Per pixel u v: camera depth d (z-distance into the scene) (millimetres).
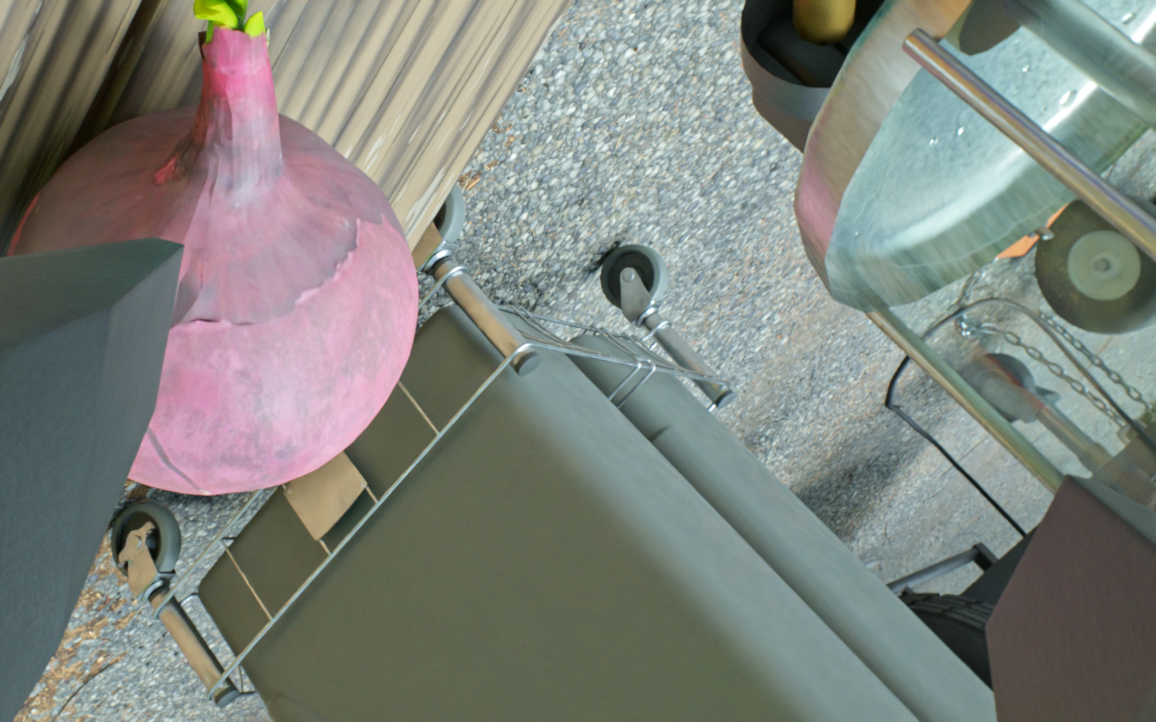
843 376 2944
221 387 272
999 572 3144
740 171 2061
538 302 1980
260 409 275
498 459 1497
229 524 1636
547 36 379
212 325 270
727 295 2332
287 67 330
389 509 1550
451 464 1522
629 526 1423
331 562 1578
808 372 2805
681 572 1394
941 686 1569
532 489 1474
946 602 2810
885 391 3179
